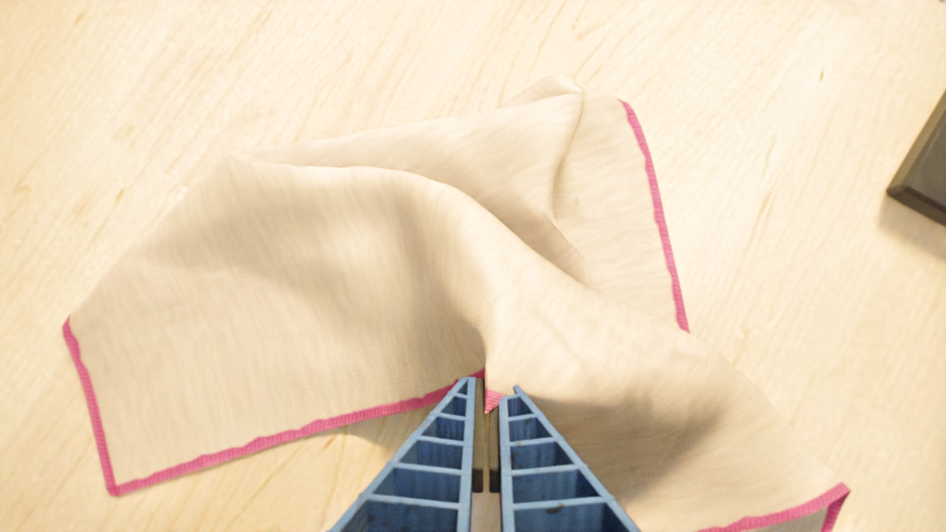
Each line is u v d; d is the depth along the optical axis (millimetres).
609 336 175
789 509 210
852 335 228
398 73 247
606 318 184
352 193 225
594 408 161
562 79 229
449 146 225
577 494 113
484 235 178
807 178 234
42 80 255
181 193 247
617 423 175
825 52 239
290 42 251
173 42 253
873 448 223
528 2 247
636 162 237
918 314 227
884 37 238
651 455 203
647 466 206
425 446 121
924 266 229
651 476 208
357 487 232
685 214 235
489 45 246
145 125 250
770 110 238
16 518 237
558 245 215
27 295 246
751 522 212
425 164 231
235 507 233
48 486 238
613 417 171
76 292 245
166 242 235
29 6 258
